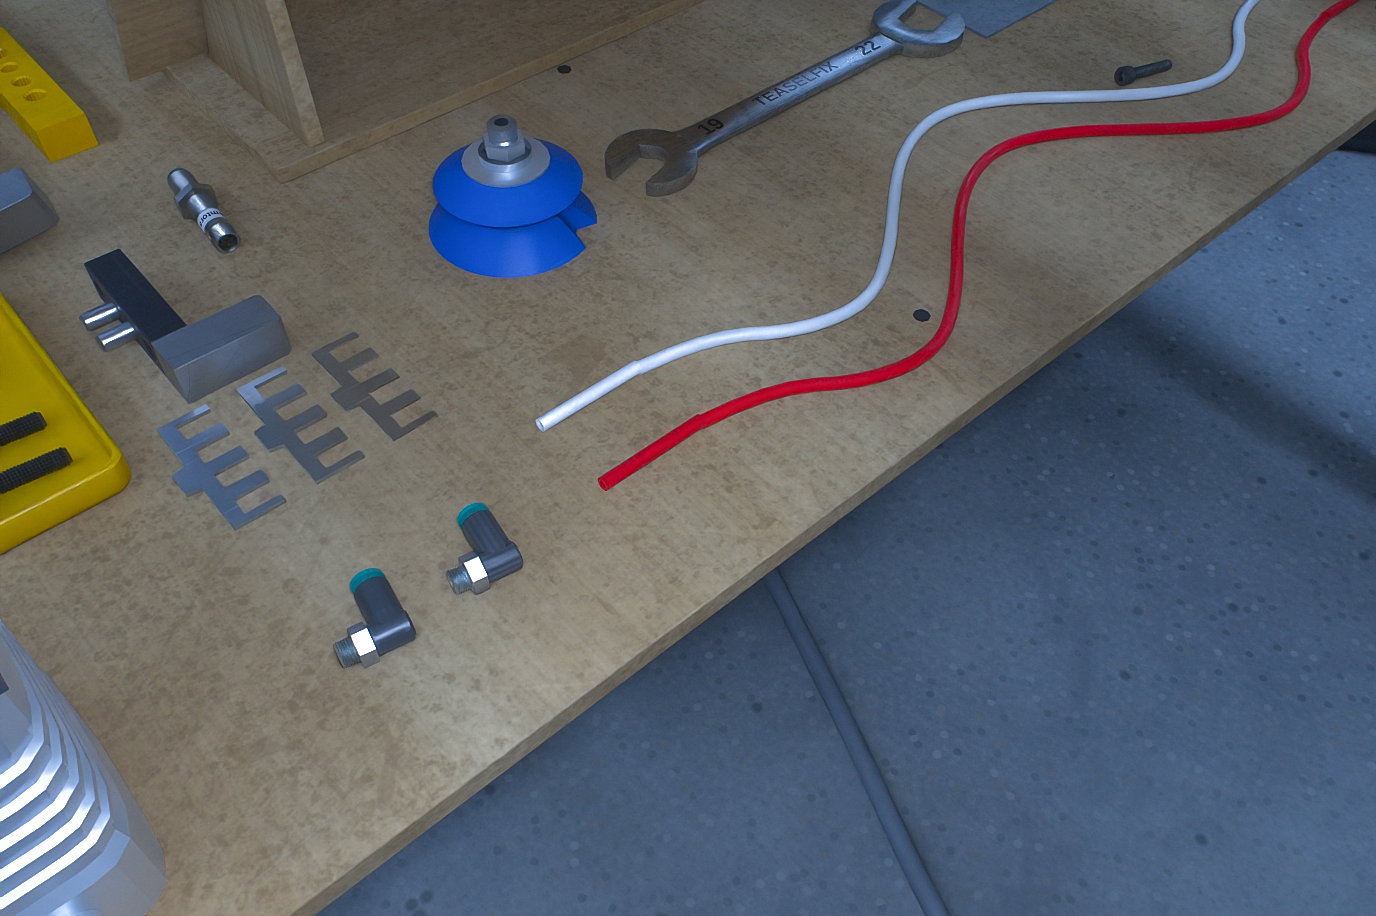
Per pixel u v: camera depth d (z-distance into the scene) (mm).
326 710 382
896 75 639
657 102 618
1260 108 623
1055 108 620
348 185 566
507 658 396
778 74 638
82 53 636
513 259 524
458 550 425
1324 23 674
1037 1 690
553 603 411
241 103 593
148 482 443
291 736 376
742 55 650
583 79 631
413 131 596
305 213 551
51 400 466
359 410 469
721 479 449
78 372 480
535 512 437
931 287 525
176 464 449
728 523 436
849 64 632
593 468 452
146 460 450
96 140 580
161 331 468
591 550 426
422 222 548
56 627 401
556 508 439
